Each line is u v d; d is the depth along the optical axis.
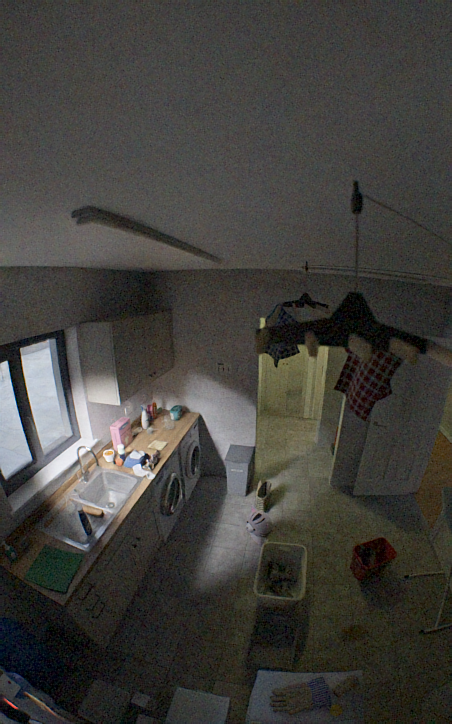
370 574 1.886
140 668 1.128
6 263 1.102
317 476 3.506
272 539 2.498
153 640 1.386
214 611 1.706
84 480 1.902
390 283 2.539
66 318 1.802
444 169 0.298
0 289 1.177
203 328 3.023
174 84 0.188
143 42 0.113
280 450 4.161
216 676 1.144
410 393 2.618
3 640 0.616
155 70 0.159
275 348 1.625
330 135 0.293
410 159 0.306
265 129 0.296
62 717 0.275
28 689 0.330
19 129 0.187
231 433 3.332
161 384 3.308
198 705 0.721
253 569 2.141
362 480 2.998
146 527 1.986
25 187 0.365
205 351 3.094
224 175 0.474
